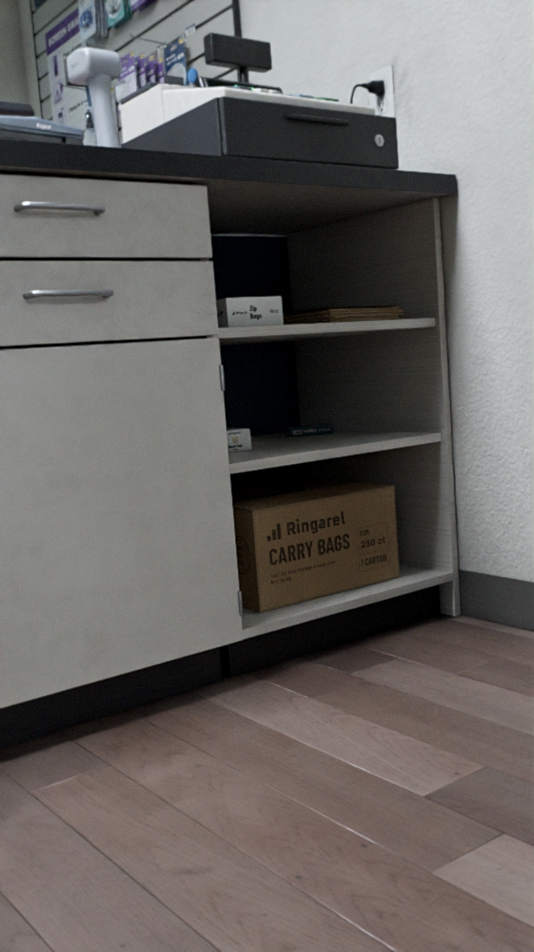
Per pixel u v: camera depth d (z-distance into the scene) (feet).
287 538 6.012
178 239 5.123
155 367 5.081
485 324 6.201
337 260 7.174
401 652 5.983
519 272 5.929
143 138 5.901
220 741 4.781
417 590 6.626
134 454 5.034
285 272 7.644
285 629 5.950
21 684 4.727
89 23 9.462
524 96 5.729
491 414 6.260
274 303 5.768
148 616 5.136
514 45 5.739
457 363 6.441
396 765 4.347
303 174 5.476
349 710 5.066
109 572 4.983
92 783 4.400
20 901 3.447
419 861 3.515
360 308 6.170
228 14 7.884
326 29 7.047
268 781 4.283
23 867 3.686
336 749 4.575
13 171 4.589
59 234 4.721
